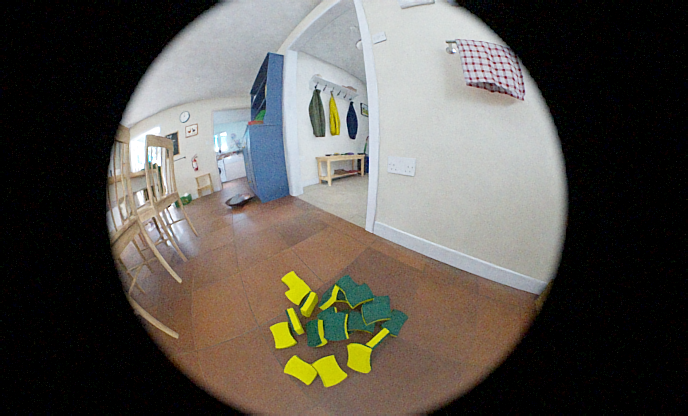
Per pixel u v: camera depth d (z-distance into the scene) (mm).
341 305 377
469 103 222
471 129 264
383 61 374
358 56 1279
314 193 1617
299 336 257
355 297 342
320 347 226
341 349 220
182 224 816
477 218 332
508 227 207
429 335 199
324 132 1760
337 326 250
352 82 2002
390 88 433
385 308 291
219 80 1026
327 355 201
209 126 1681
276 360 160
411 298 359
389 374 117
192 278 332
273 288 431
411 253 591
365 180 2205
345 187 1820
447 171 400
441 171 421
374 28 264
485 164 263
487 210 291
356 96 2037
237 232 804
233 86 1435
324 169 2177
